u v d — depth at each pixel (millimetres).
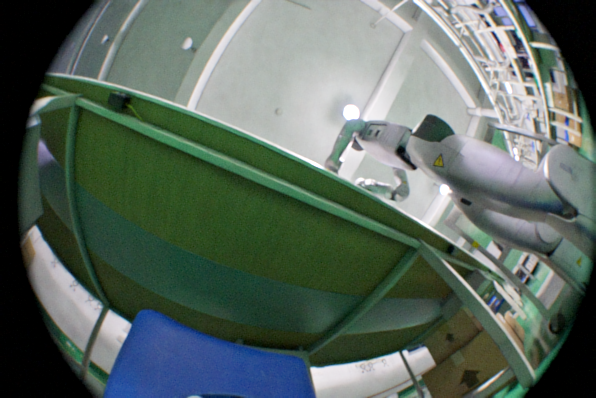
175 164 357
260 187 422
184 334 134
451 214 654
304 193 406
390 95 2561
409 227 563
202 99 2357
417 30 2008
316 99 2712
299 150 3021
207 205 414
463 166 205
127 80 1698
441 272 441
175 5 1255
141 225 394
